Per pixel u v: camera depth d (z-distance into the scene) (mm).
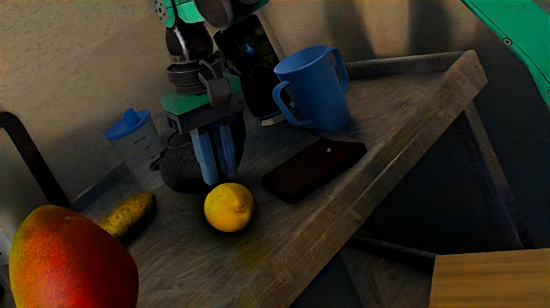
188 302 514
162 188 790
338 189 528
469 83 653
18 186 643
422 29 930
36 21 933
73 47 963
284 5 1148
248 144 787
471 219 1057
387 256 982
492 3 247
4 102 891
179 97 535
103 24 999
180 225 661
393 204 1202
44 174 624
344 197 528
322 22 1092
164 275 577
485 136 689
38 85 923
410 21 940
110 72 996
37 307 462
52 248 478
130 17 1030
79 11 977
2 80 893
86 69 972
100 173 965
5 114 619
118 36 1012
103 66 990
